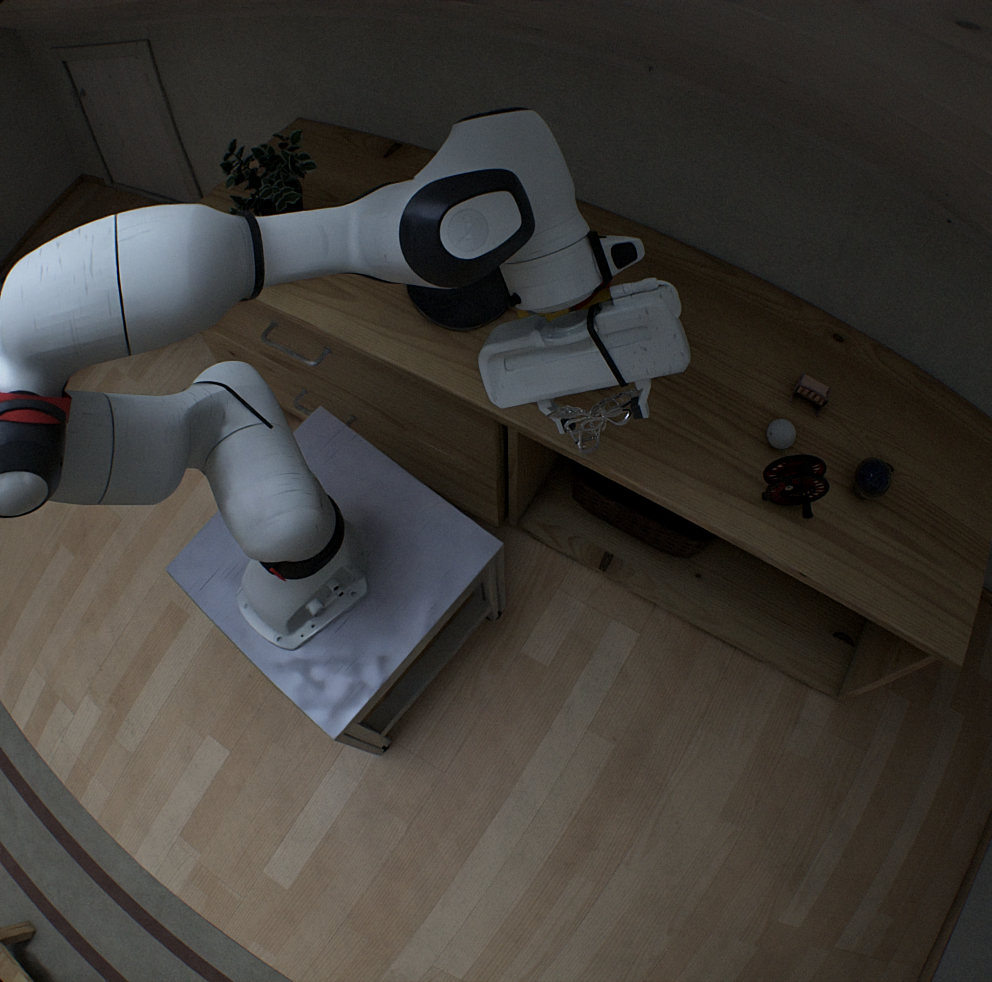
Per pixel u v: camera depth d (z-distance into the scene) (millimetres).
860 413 948
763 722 1259
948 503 879
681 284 1057
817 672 1219
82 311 375
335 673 967
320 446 1125
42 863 1105
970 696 1228
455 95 1075
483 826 1203
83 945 1018
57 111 1753
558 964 1071
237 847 1182
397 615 1001
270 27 1079
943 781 1151
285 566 897
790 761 1220
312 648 983
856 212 836
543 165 512
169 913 1095
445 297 1042
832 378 976
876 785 1175
